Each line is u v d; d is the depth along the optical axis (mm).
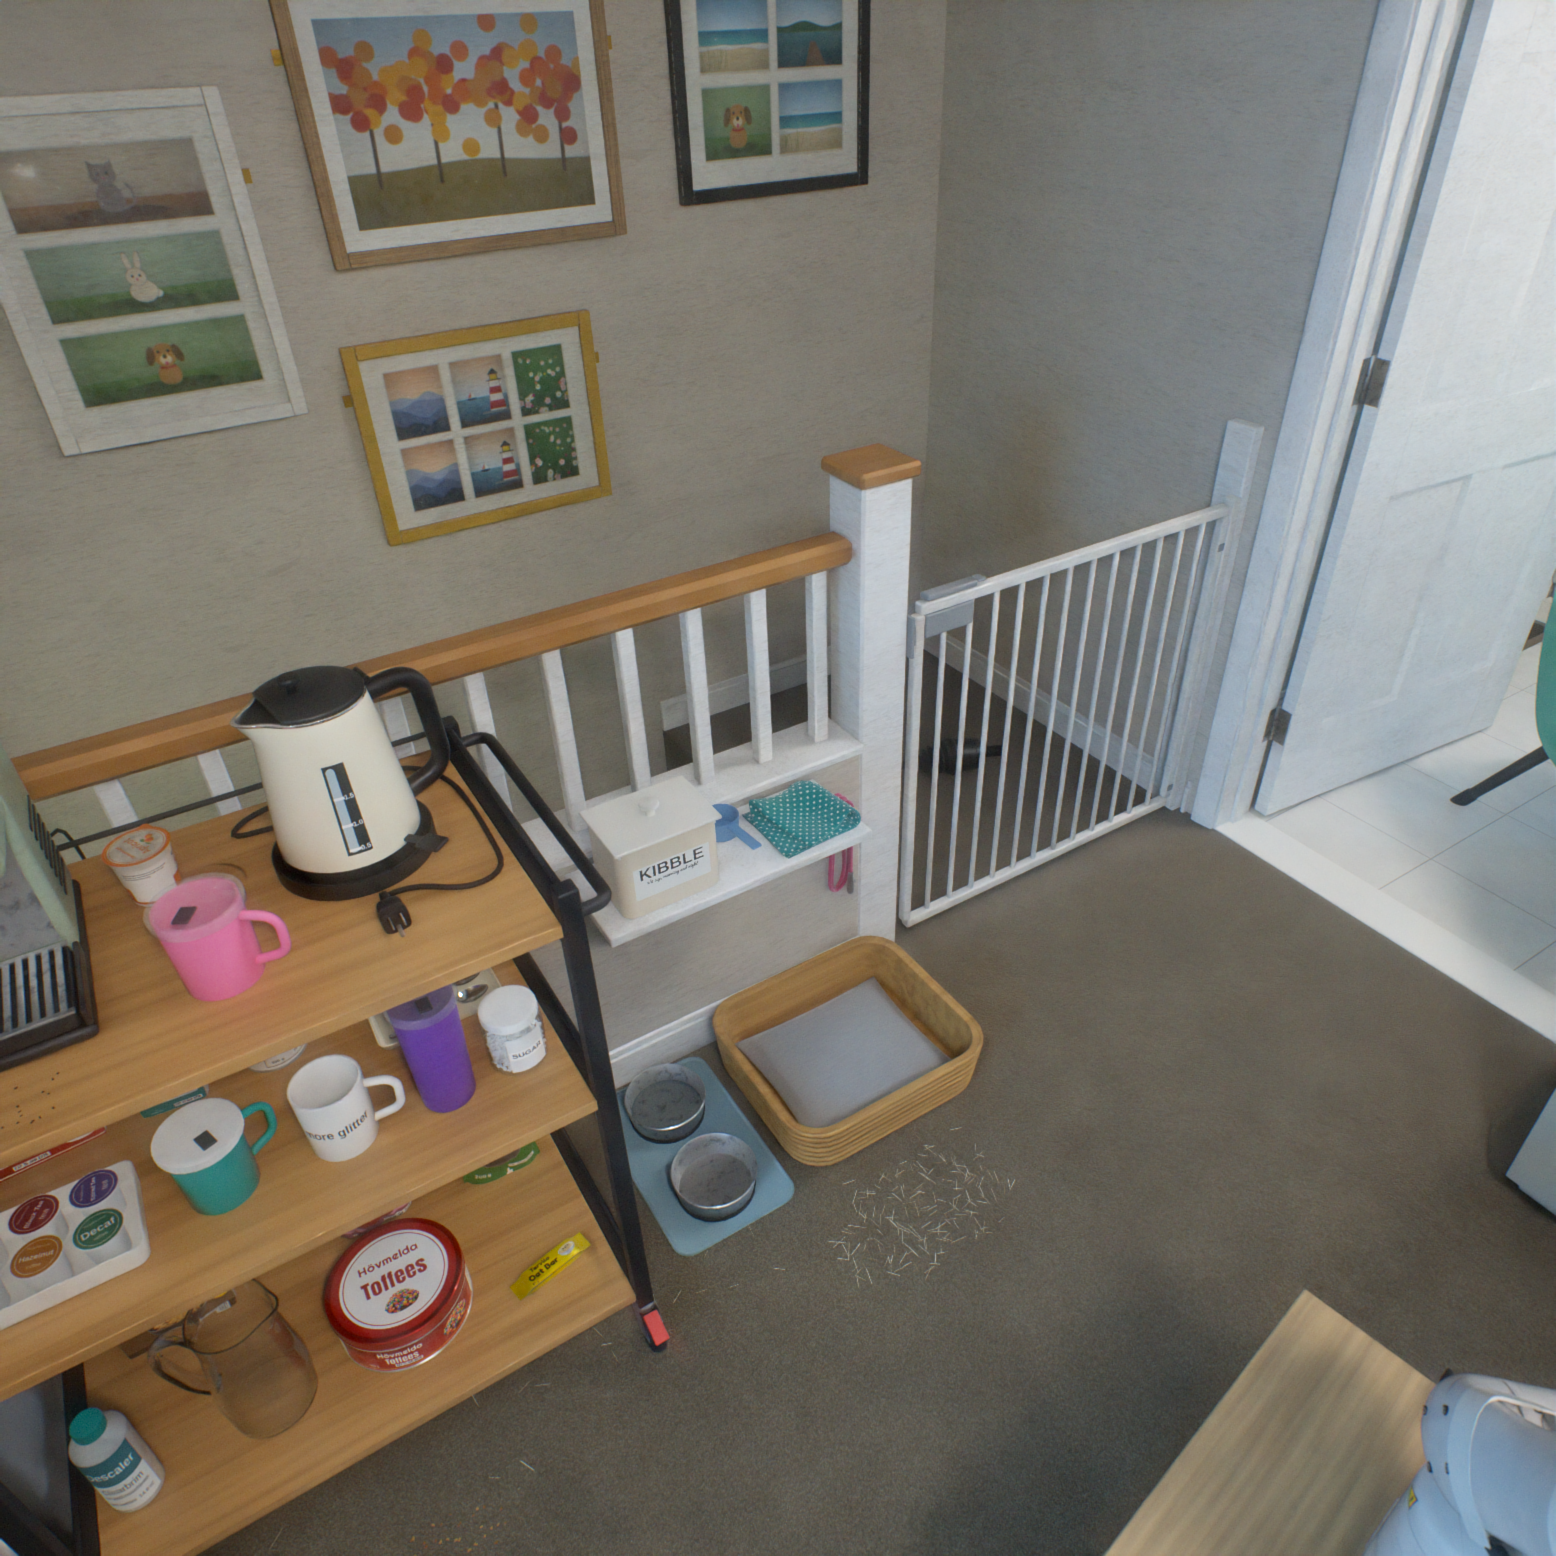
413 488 2396
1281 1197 1835
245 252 2026
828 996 2214
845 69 2459
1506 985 2203
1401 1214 1803
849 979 2228
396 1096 1291
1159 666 2632
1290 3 1874
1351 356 2035
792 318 2697
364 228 2109
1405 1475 982
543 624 1557
